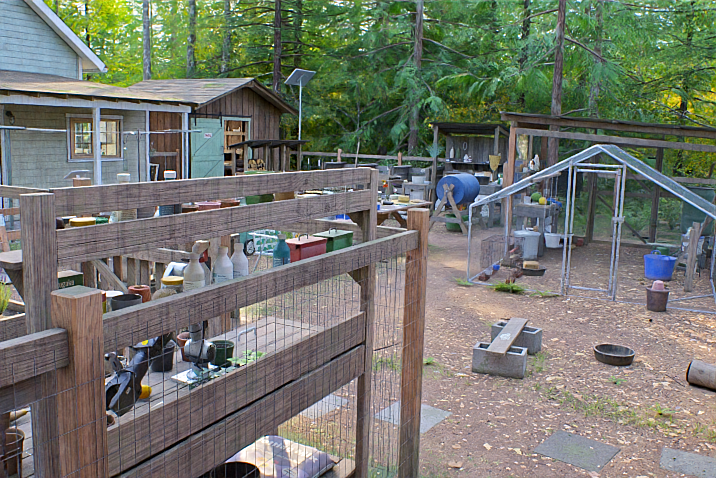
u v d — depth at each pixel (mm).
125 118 14451
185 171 13318
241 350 2949
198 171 16586
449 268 9269
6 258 1601
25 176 12474
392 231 3356
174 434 2052
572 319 6841
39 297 1579
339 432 4103
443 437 4081
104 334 1608
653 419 4417
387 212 9364
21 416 2161
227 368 2585
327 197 2706
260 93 18360
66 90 11892
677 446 4032
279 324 3363
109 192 1741
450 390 4841
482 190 13427
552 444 4017
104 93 12612
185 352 2571
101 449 1605
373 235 3101
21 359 1414
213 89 16879
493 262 9794
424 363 5388
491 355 5158
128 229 1804
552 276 8944
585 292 8066
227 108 17378
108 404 2187
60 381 1551
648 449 3985
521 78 13090
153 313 1746
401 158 18014
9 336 4343
